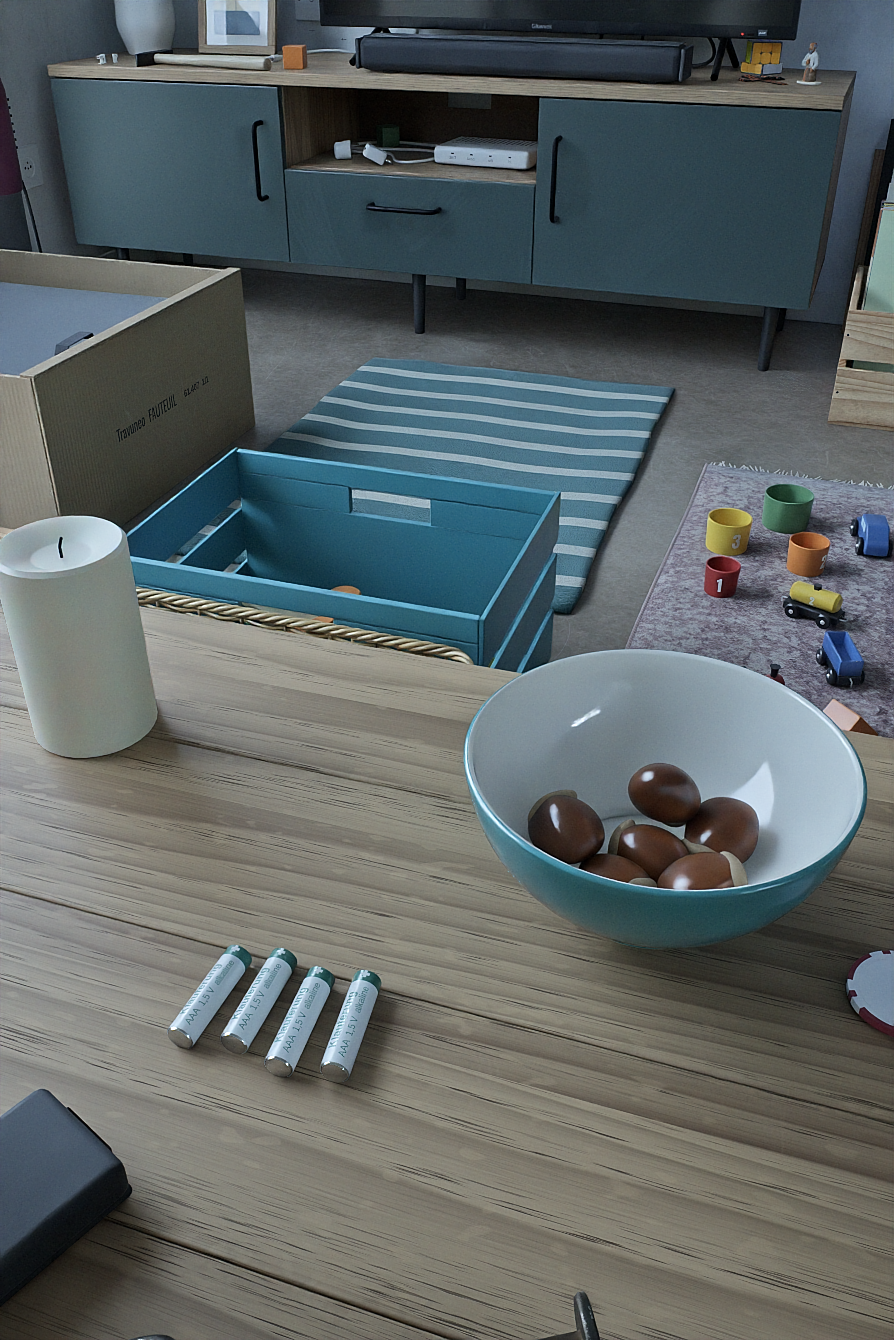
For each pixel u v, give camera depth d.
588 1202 0.356
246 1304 0.331
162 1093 0.391
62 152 2.452
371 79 2.155
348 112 2.529
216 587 1.119
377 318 2.552
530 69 2.084
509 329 2.481
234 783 0.532
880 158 2.296
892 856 0.485
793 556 1.536
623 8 2.148
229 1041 0.401
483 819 0.415
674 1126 0.378
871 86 2.263
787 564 1.556
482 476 1.821
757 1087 0.391
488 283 2.725
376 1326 0.325
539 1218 0.352
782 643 1.401
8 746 0.557
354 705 0.583
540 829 0.448
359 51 2.180
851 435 1.974
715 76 2.058
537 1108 0.385
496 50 2.088
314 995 0.414
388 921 0.458
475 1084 0.393
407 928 0.454
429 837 0.499
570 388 2.144
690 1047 0.405
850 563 1.572
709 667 0.489
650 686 0.500
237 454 1.368
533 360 2.309
